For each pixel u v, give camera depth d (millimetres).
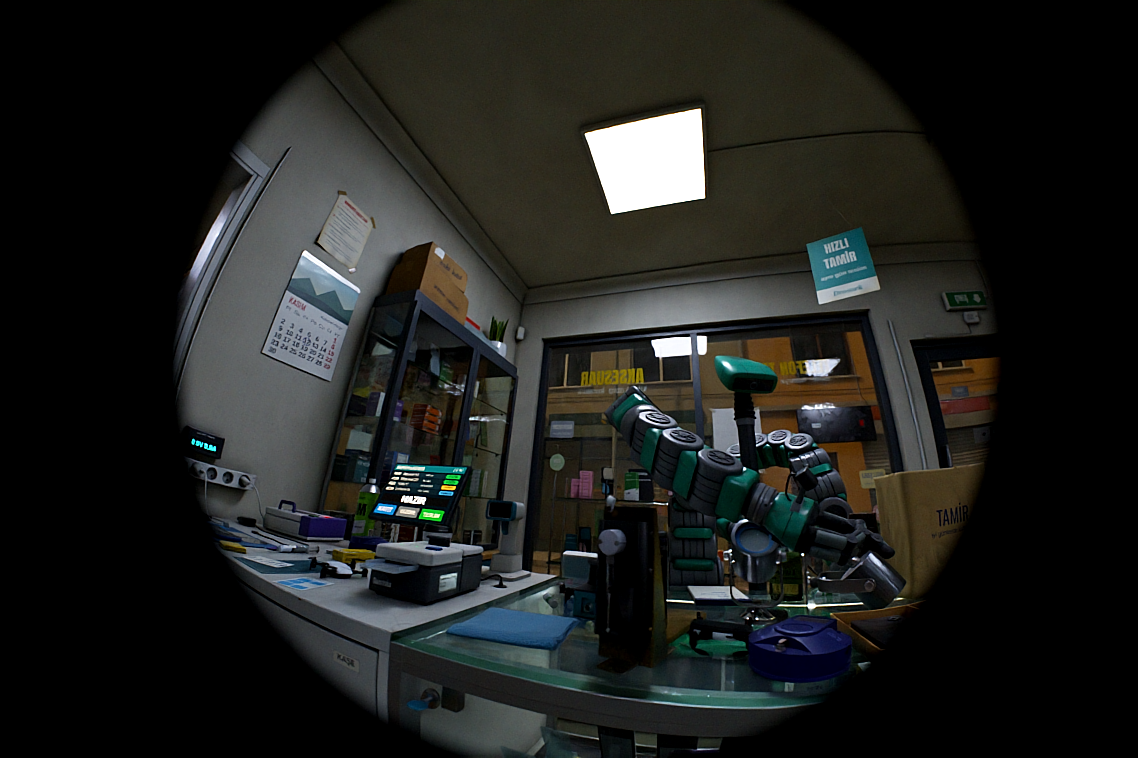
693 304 2662
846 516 873
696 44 1324
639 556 384
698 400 2438
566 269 2816
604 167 1901
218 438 943
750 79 1434
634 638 354
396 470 999
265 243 1150
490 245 2562
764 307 2490
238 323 1057
